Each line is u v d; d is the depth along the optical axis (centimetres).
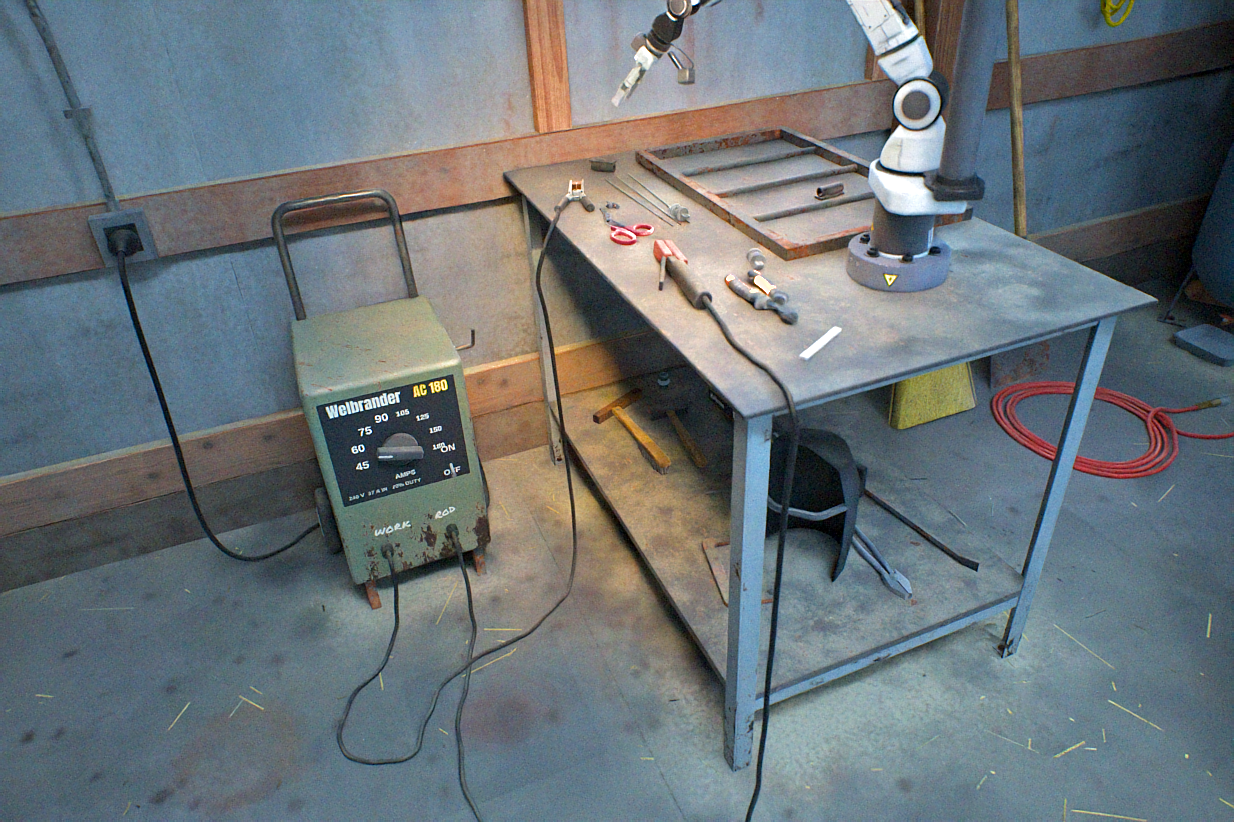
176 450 192.4
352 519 187.3
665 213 178.9
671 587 178.2
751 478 126.4
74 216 180.9
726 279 147.3
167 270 196.9
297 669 190.3
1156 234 320.1
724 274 152.7
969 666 182.5
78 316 194.3
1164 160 307.9
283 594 210.3
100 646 198.5
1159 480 231.2
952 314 135.6
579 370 249.3
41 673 192.7
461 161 206.6
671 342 132.6
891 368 122.7
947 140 126.7
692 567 182.8
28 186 178.6
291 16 181.9
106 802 165.0
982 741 167.2
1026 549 211.4
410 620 201.0
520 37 201.9
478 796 162.4
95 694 186.8
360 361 179.3
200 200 188.8
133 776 169.3
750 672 150.3
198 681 188.6
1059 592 199.0
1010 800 156.6
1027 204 292.1
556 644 192.7
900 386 253.1
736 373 123.6
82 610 208.6
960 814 154.8
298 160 196.3
